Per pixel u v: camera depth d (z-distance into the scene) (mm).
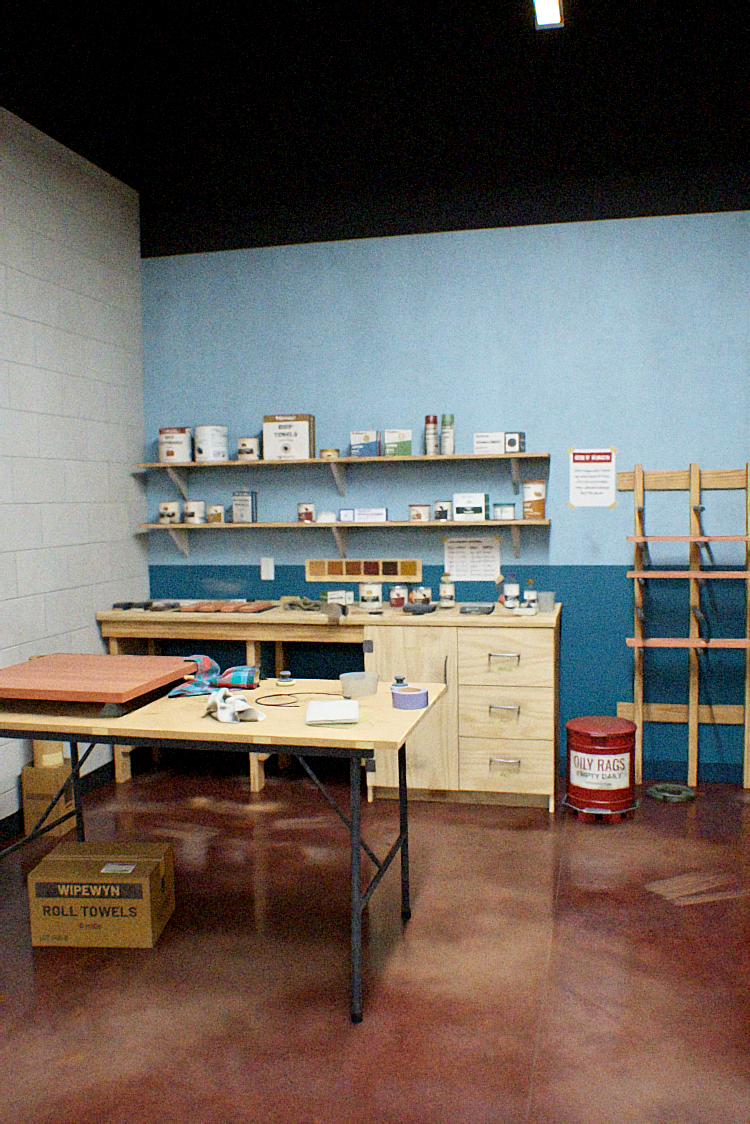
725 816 4066
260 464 4844
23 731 2695
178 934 3048
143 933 2950
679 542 4526
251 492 4852
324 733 2488
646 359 4503
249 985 2716
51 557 4269
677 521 4521
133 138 4987
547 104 4526
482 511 4542
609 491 4586
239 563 5066
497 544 4733
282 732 2505
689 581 4494
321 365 4884
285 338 4920
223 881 3479
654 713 4588
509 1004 2588
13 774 3977
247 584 5064
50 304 4249
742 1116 2068
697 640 4302
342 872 3551
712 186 4375
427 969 2797
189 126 4965
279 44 4819
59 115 4292
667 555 4543
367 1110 2135
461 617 4195
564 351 4591
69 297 4402
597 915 3135
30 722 2650
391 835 3937
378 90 4715
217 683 3068
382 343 4801
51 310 4257
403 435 4655
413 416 4789
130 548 4990
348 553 4919
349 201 4790
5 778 3922
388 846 3812
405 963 2837
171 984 2724
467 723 4230
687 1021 2471
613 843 3788
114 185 4798
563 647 4691
